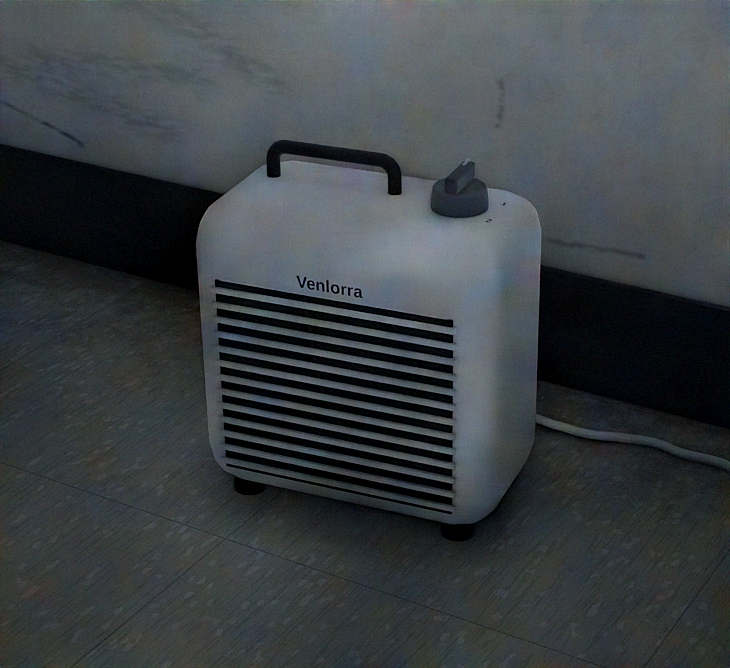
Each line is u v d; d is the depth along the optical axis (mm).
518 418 1172
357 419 1145
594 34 1237
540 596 1118
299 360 1147
